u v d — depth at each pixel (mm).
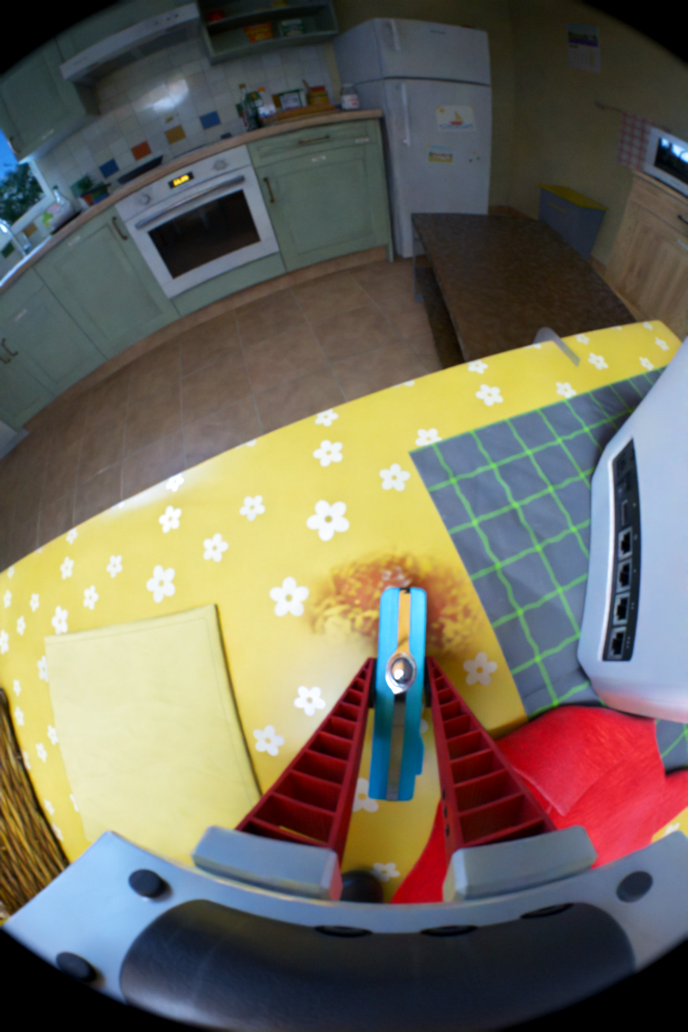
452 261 822
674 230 589
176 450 1237
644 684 87
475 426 226
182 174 804
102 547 231
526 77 656
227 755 156
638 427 137
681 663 70
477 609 179
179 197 893
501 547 190
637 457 136
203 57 448
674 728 116
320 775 76
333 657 179
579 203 1016
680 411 98
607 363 236
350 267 1613
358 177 1094
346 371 1265
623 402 217
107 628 197
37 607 218
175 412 1329
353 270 1597
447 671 167
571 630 162
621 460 159
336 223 1300
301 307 1500
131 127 685
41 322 1046
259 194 1022
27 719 172
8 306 852
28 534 1223
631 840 81
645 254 812
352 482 222
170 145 902
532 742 126
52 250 795
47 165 582
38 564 236
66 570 228
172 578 212
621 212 984
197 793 145
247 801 142
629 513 141
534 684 155
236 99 784
